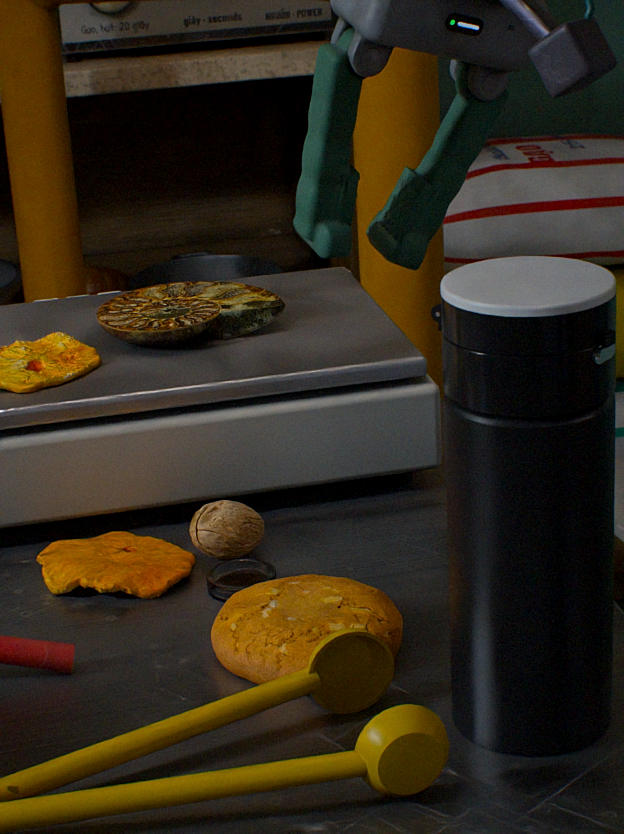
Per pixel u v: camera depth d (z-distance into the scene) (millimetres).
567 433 678
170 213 2957
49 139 2107
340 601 820
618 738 737
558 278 690
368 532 943
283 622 805
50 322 1061
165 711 777
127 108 2881
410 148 1535
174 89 2888
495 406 676
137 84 2303
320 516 966
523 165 2659
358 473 976
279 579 851
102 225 2937
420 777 693
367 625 802
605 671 730
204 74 2319
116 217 2938
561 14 3013
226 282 1063
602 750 729
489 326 666
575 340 666
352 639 768
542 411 672
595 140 2788
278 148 2962
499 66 767
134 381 953
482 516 697
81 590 895
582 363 670
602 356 674
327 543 933
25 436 929
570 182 2643
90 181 2907
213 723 734
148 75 2303
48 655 806
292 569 906
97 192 2916
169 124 2906
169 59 2323
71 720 774
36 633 853
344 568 904
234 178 2962
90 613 870
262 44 2401
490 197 2614
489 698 724
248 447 956
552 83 708
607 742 735
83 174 2901
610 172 2663
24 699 793
